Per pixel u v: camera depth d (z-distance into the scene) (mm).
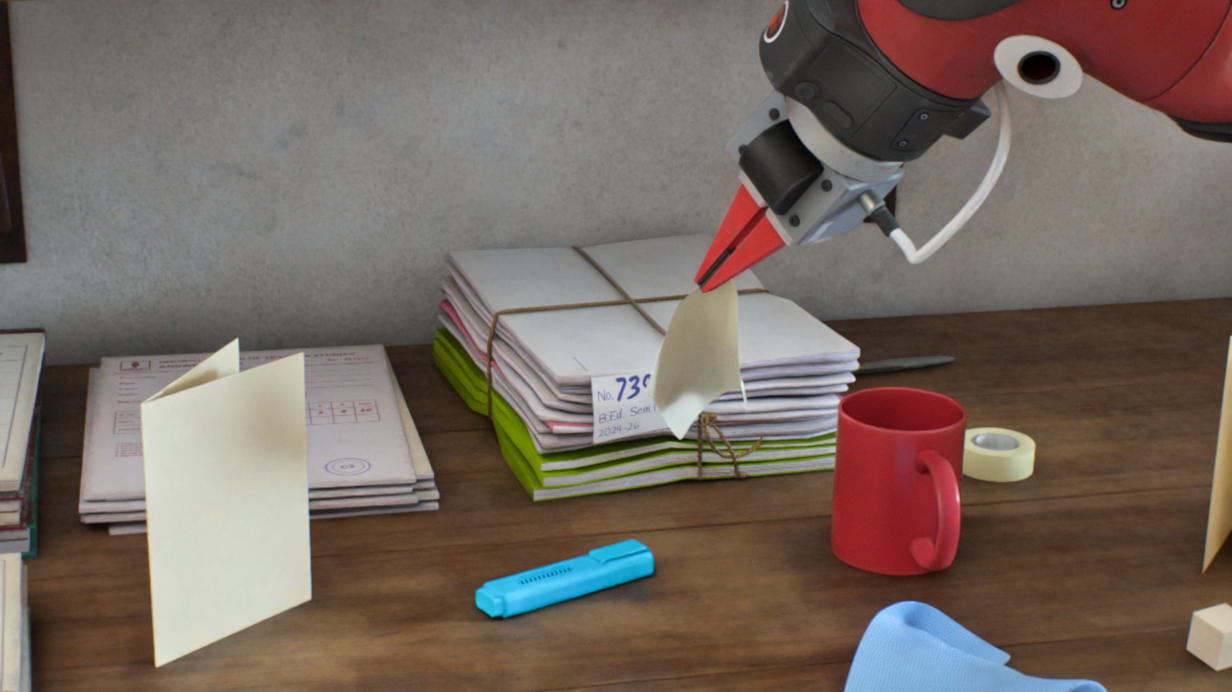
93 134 1627
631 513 1401
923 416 1358
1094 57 1002
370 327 1730
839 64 1033
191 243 1672
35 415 1485
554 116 1708
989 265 1843
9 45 1587
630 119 1724
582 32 1691
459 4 1660
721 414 1441
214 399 1173
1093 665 1207
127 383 1552
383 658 1199
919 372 1678
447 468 1470
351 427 1477
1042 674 1195
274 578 1241
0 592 1181
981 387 1647
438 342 1672
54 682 1165
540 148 1714
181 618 1190
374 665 1191
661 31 1706
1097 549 1360
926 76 1019
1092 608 1277
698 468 1447
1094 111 1818
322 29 1642
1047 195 1834
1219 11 988
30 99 1608
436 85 1677
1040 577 1318
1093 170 1836
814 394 1470
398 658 1199
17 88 1603
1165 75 1001
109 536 1351
